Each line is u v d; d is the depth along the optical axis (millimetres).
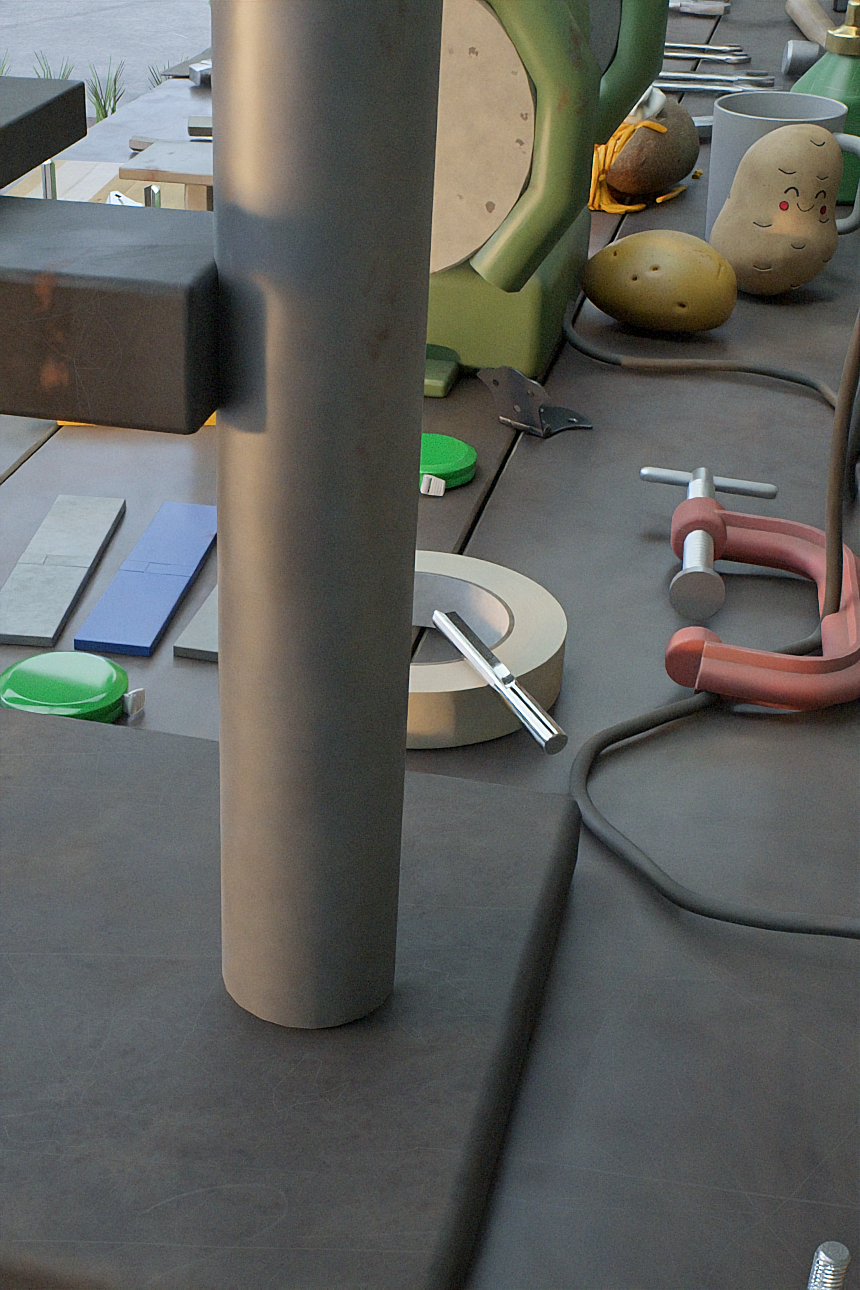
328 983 489
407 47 371
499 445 931
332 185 380
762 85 1626
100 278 399
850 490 849
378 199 384
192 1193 447
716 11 1918
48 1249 433
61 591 782
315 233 385
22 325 409
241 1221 439
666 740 687
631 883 609
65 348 409
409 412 416
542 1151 503
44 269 404
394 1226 438
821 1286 397
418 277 402
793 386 1003
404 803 594
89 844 575
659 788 659
